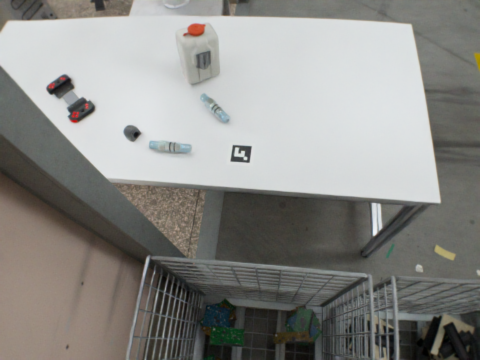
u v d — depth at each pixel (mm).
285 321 1343
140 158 1059
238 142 1062
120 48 1280
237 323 1419
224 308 1335
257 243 1658
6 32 1390
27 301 515
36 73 1261
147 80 1199
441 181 1738
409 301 1055
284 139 1056
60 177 465
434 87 2003
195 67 1101
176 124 1108
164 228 1724
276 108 1110
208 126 1096
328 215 1698
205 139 1075
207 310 1336
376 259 1589
